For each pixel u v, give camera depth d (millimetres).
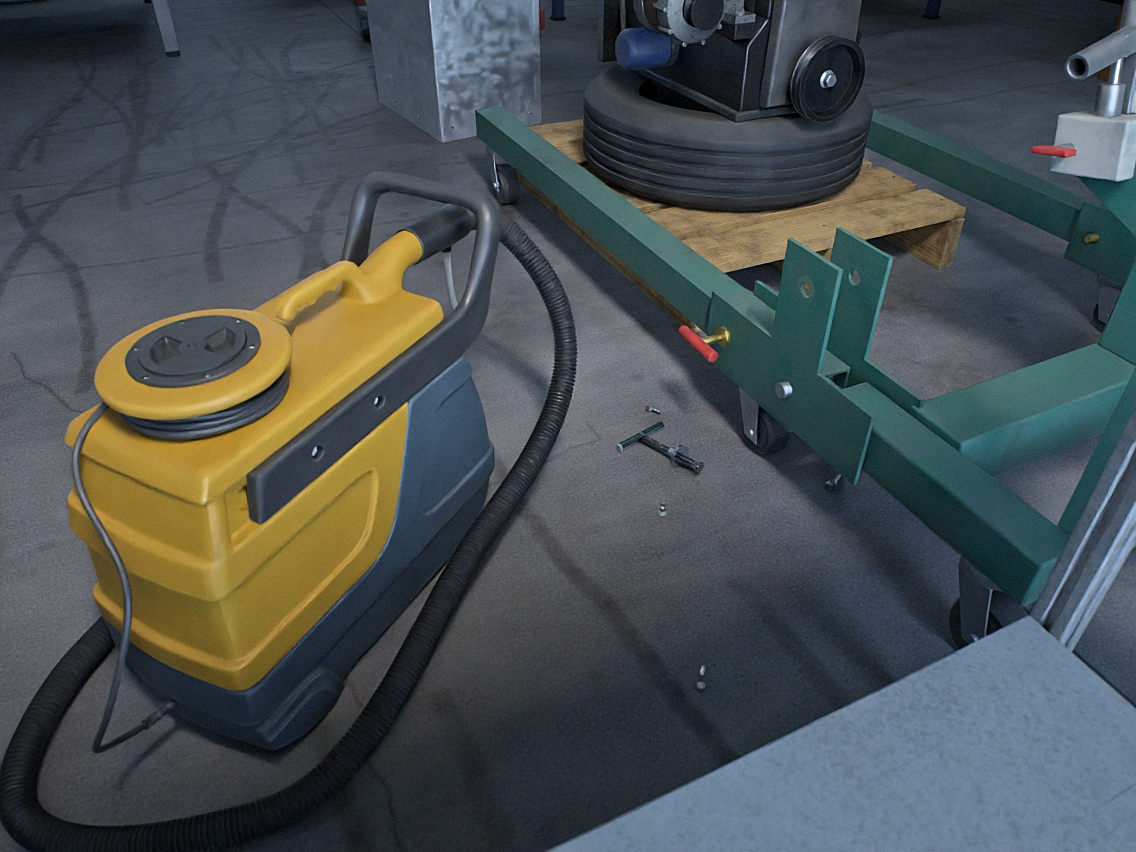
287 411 705
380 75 2452
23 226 1811
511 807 777
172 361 671
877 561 1027
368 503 823
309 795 754
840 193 1643
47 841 715
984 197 1597
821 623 950
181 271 1638
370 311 836
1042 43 3209
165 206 1896
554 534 1063
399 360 805
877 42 3179
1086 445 1211
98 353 1399
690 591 988
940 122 2403
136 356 680
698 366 1373
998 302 1550
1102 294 1435
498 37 2168
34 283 1599
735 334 1118
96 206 1897
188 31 3304
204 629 704
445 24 2074
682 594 984
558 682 887
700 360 1387
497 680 888
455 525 999
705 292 1180
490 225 876
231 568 672
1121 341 1023
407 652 851
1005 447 941
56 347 1414
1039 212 1499
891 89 2668
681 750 824
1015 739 583
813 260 933
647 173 1542
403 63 2278
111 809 770
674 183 1524
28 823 724
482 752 821
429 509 929
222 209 1881
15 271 1640
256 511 686
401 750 822
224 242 1743
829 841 526
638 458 1184
